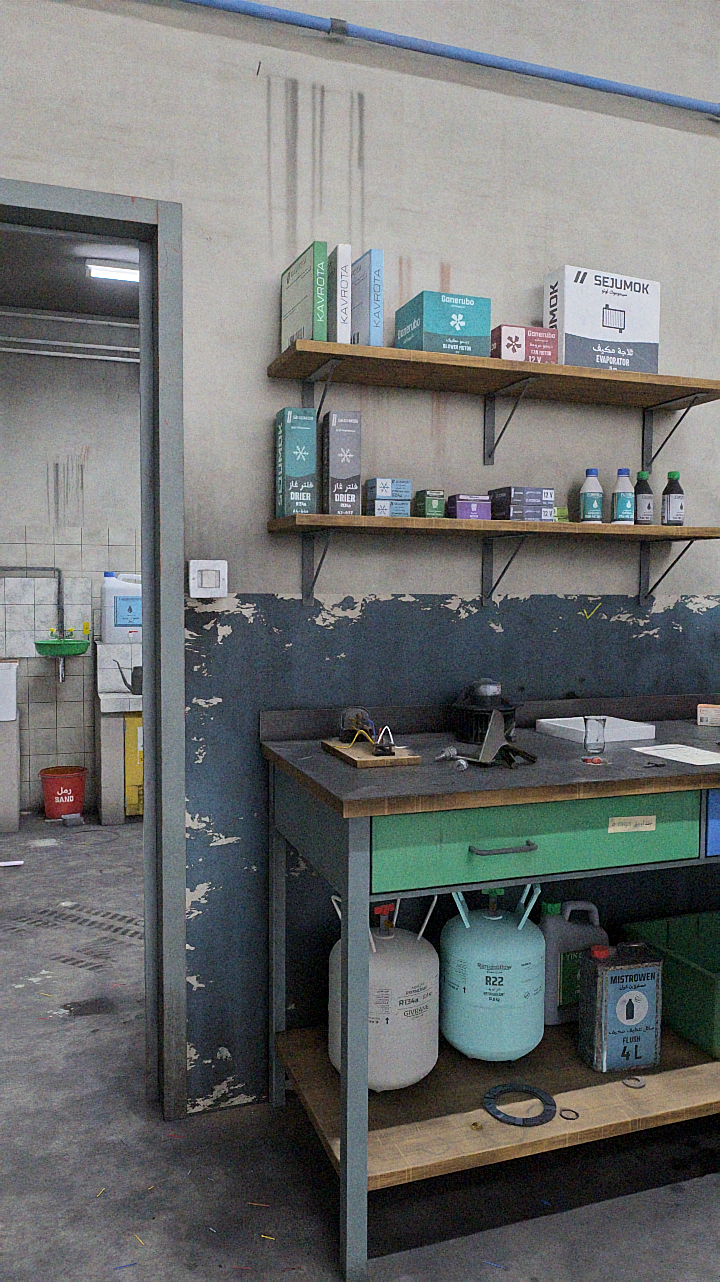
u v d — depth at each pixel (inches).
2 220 79.31
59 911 139.77
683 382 86.94
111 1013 106.52
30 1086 90.90
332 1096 76.00
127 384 206.82
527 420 93.18
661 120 96.28
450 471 90.72
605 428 96.24
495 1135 70.71
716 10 97.71
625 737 86.85
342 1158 65.82
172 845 83.67
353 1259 65.47
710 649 102.33
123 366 206.30
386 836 64.39
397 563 89.45
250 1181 76.57
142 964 120.37
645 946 82.02
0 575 200.41
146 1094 88.29
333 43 84.38
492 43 89.53
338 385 86.44
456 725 86.60
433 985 76.17
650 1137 83.03
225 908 85.81
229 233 82.29
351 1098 64.69
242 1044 87.13
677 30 96.28
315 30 83.77
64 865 162.77
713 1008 82.11
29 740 204.39
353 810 62.71
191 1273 66.28
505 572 93.37
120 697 189.13
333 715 87.53
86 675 207.59
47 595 203.40
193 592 81.54
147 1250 68.55
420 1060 75.23
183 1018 84.95
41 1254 68.08
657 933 94.84
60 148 77.27
